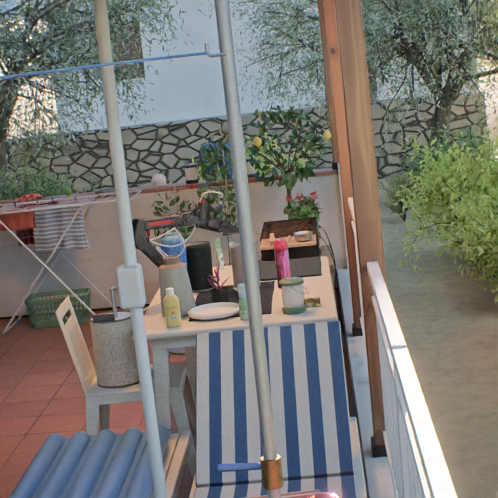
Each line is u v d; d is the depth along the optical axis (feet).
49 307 27.585
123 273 10.808
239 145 5.565
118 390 15.730
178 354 23.048
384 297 12.151
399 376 9.235
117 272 10.814
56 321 26.770
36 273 28.094
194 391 19.513
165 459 13.899
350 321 22.259
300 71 39.420
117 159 10.652
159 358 15.255
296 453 12.597
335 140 27.293
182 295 15.731
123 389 15.755
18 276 28.131
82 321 26.778
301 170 26.330
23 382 22.136
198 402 13.210
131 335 15.859
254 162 25.760
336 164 27.359
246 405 13.106
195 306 15.930
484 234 23.565
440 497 6.643
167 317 15.194
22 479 12.813
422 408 8.328
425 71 40.137
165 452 14.156
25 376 22.578
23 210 25.777
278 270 16.874
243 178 5.596
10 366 23.508
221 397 13.220
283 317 15.085
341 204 27.349
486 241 23.272
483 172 29.247
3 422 19.605
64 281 28.095
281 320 14.927
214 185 27.424
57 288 28.137
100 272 28.008
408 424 9.326
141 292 10.848
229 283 17.779
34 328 26.841
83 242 26.259
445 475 6.977
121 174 10.681
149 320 15.762
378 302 11.965
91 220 27.779
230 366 13.504
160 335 14.971
